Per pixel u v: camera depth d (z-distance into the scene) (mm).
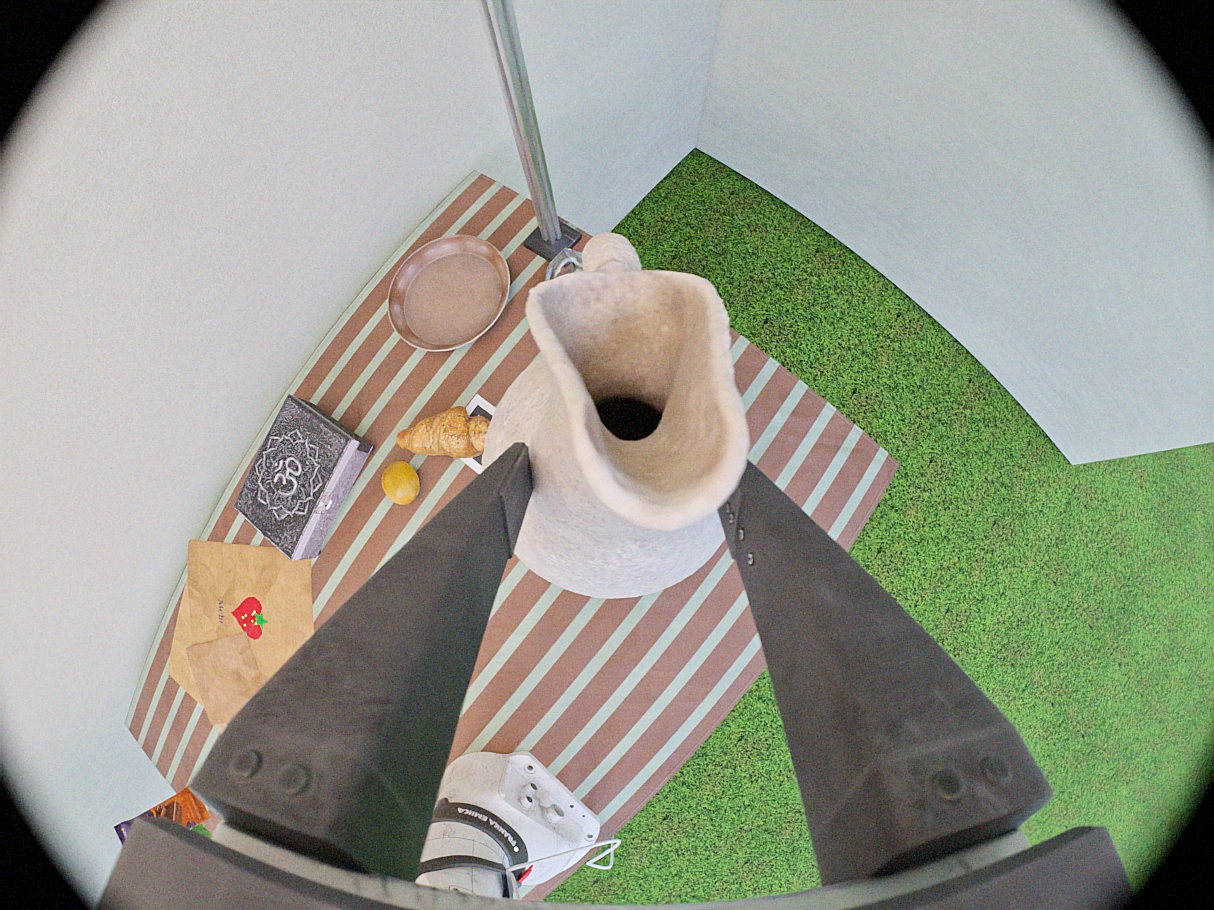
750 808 1165
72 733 457
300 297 580
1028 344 1066
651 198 1402
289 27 287
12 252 181
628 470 73
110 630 508
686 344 107
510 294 601
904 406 1299
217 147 323
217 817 514
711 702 532
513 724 535
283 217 464
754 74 990
